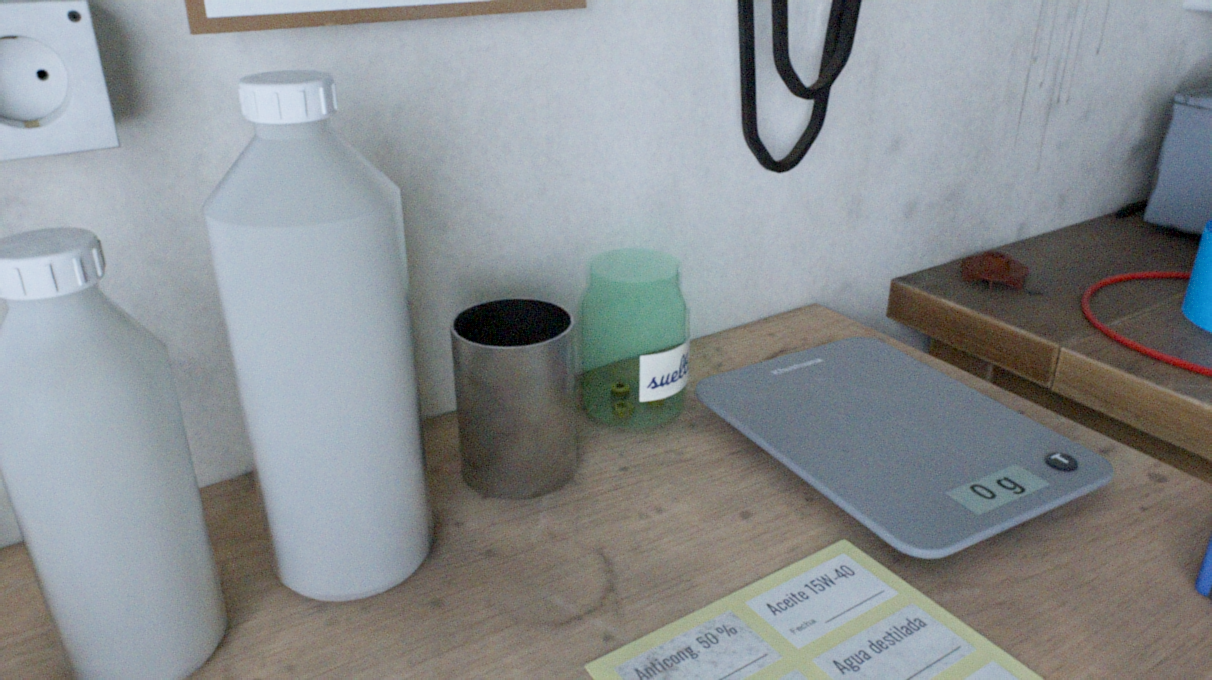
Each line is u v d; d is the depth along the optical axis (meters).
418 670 0.429
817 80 0.674
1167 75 1.019
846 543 0.512
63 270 0.347
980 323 0.799
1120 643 0.445
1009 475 0.542
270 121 0.387
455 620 0.459
